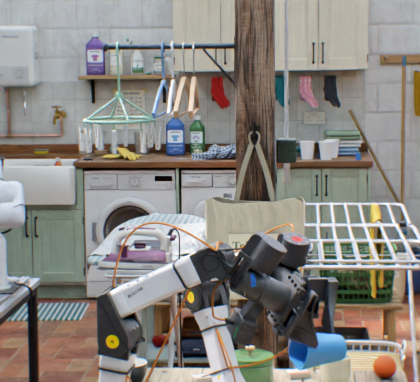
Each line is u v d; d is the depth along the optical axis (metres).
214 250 2.252
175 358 5.654
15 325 7.247
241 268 2.269
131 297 2.326
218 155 7.793
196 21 7.888
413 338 4.788
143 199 7.779
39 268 7.887
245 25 3.658
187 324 6.296
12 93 8.345
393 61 8.117
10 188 4.490
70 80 8.317
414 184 8.234
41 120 8.355
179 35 7.901
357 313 7.443
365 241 4.804
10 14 8.292
